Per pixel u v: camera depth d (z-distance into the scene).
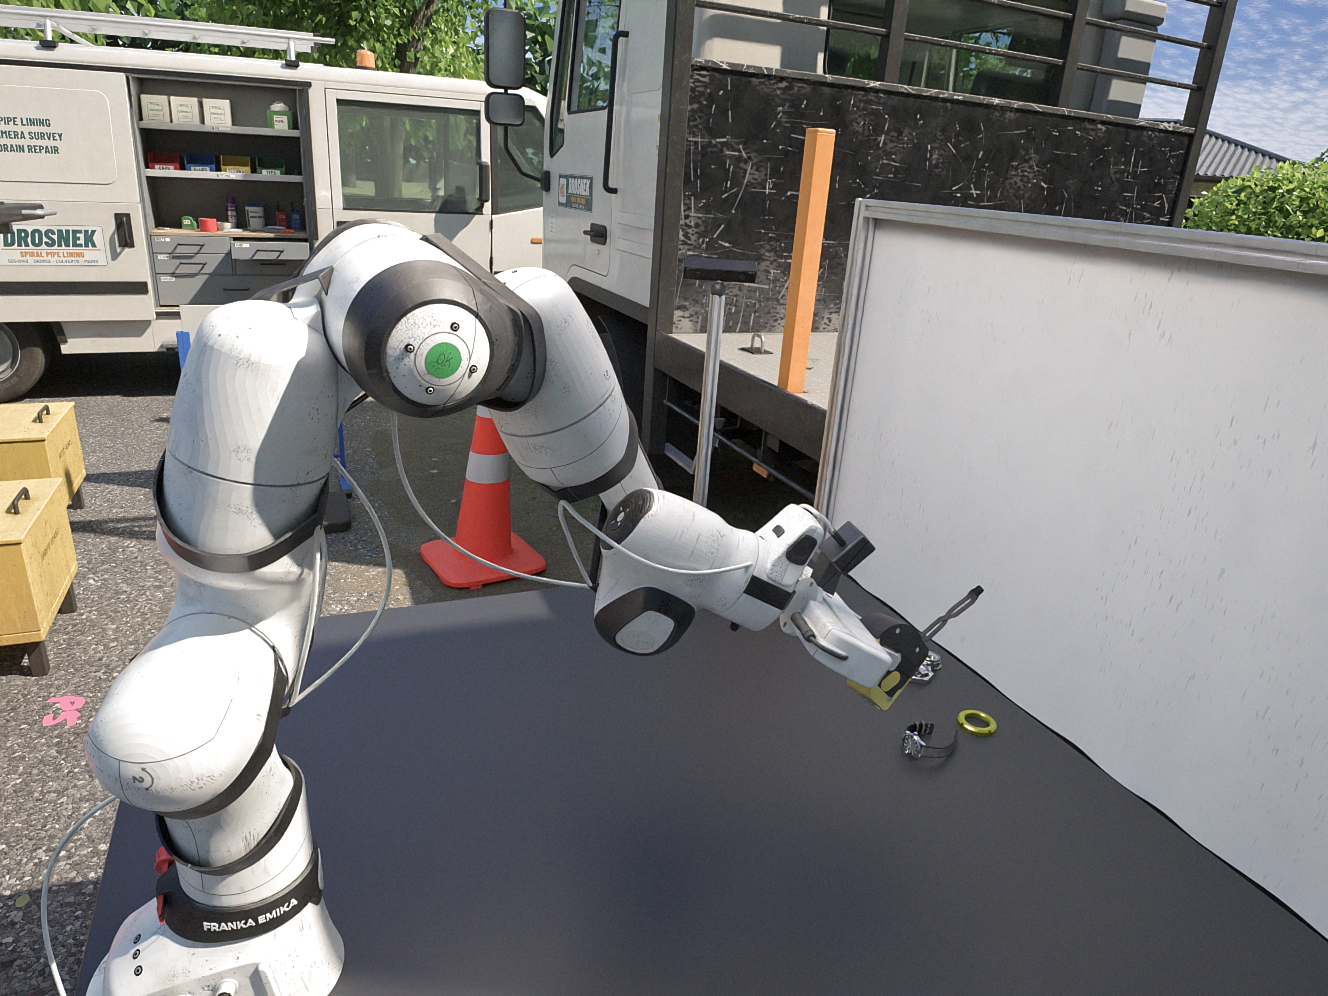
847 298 1.578
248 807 0.655
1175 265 1.009
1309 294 0.873
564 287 0.649
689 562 0.779
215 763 0.574
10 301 4.705
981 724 1.250
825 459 1.694
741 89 2.640
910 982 0.829
